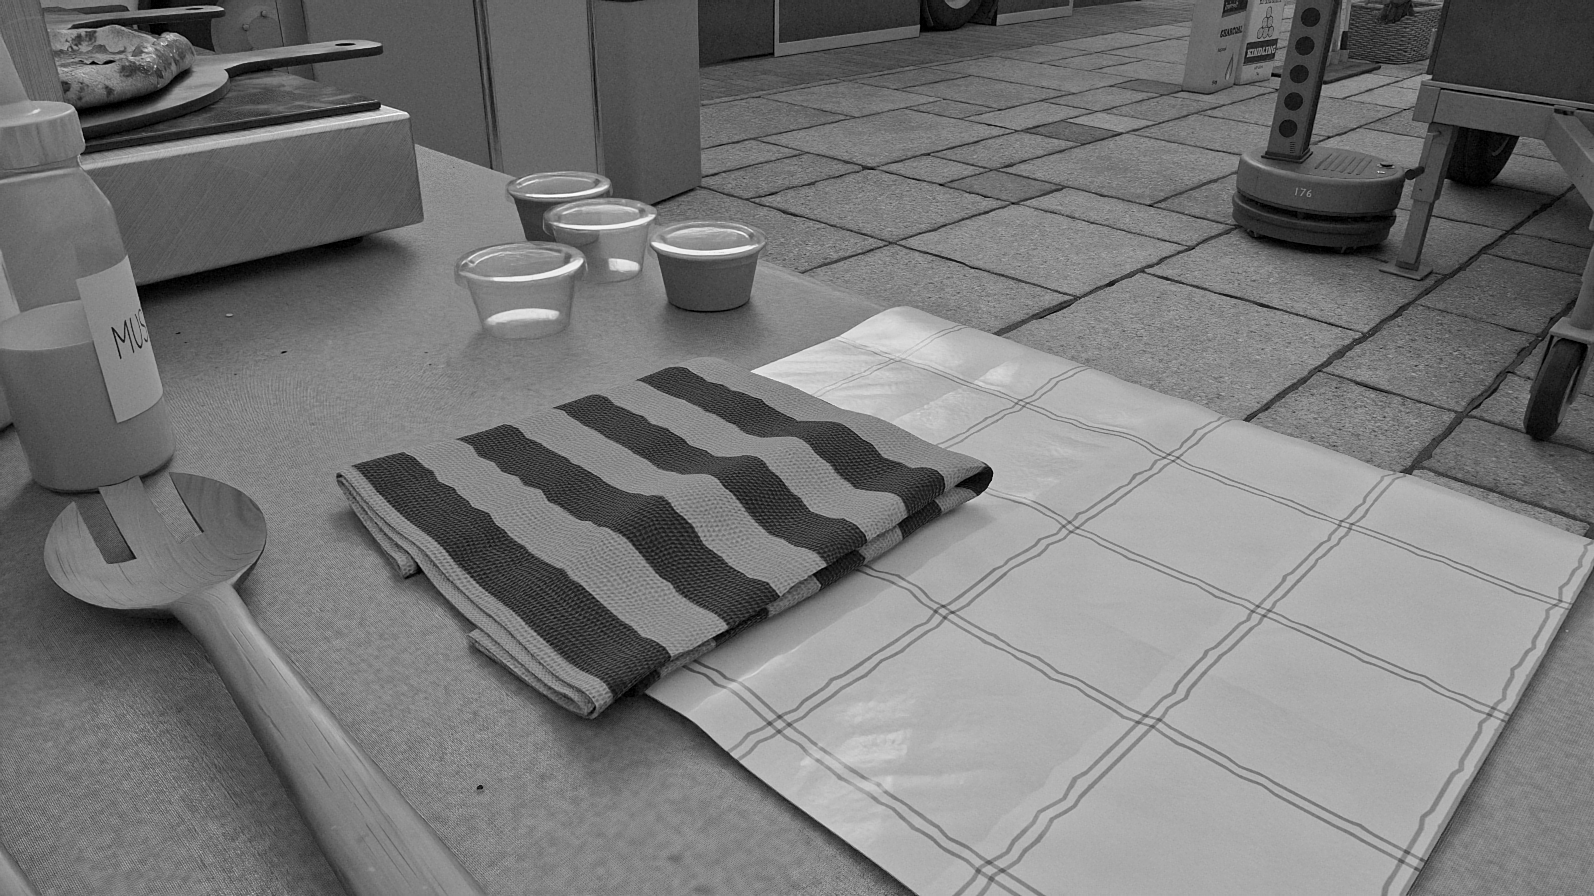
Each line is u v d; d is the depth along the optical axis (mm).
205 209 599
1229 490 437
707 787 297
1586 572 385
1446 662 345
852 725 316
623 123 3249
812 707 321
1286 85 3104
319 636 351
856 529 375
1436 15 6304
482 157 2186
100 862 270
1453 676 339
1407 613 367
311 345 555
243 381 517
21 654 339
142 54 632
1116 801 291
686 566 364
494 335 570
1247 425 485
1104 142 4321
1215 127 4618
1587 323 2057
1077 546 400
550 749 309
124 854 272
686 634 330
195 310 595
